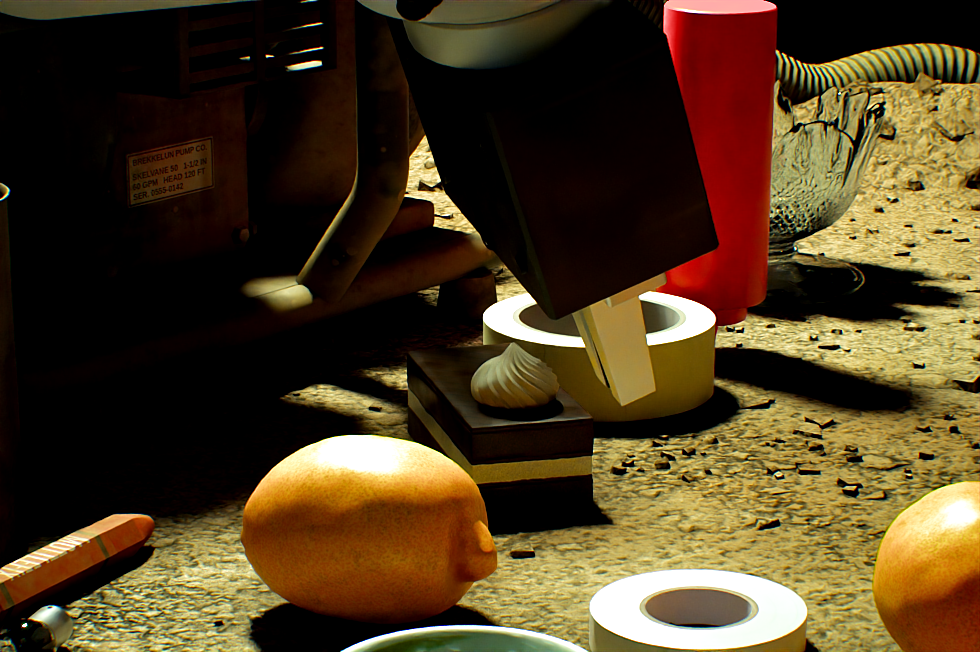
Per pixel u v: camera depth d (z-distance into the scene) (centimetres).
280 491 87.9
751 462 108.1
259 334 117.7
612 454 108.9
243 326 116.6
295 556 86.9
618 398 78.8
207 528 99.8
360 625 89.8
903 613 81.7
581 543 98.2
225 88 111.3
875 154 163.7
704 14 116.9
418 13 64.4
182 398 117.5
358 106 116.2
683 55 118.0
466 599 92.2
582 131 68.1
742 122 118.4
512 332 114.3
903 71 173.1
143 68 117.1
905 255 145.5
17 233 112.5
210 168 122.0
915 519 83.4
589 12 67.7
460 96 68.7
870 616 90.2
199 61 112.3
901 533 83.3
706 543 98.1
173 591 92.9
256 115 124.3
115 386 119.3
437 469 87.8
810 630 89.1
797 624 85.7
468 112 68.7
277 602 91.9
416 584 86.4
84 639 88.2
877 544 97.9
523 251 70.6
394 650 82.7
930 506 83.5
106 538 94.2
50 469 107.1
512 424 100.6
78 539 93.5
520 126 67.2
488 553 87.4
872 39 470.4
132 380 112.0
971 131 163.4
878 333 128.7
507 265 73.9
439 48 68.2
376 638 82.7
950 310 133.0
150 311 116.2
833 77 171.3
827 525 100.0
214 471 106.8
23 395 106.4
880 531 99.3
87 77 109.9
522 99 66.8
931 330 129.1
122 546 94.8
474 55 67.7
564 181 68.9
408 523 86.0
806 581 94.0
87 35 110.2
